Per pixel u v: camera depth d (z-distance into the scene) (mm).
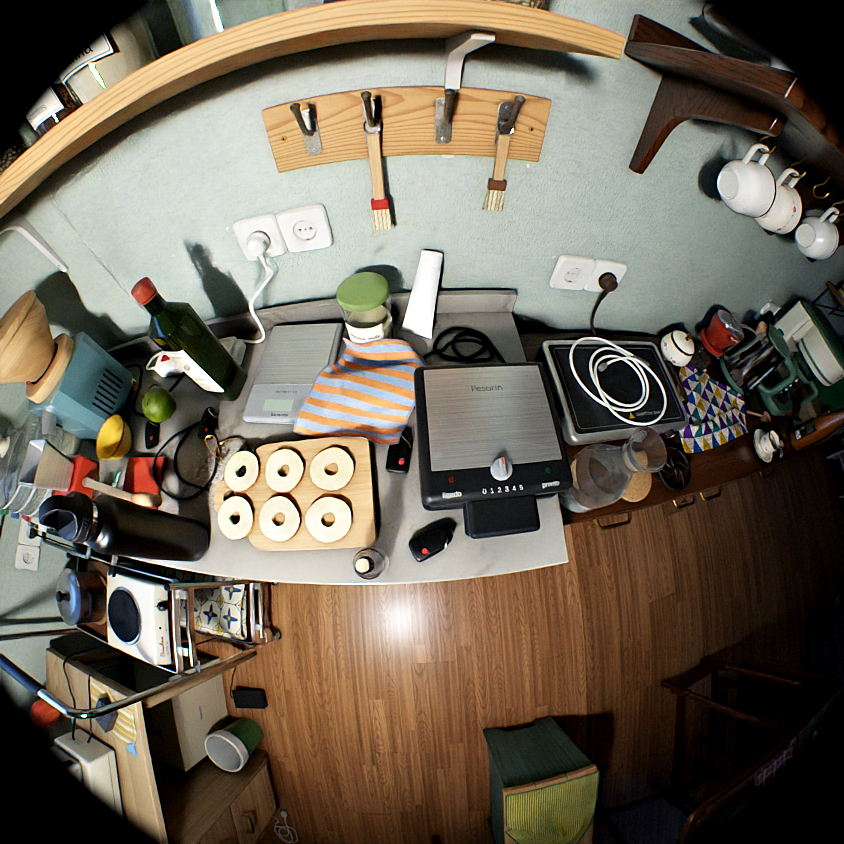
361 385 463
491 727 850
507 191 379
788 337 481
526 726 842
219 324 528
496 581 1140
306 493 415
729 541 1136
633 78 181
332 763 744
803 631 765
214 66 95
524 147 298
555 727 755
